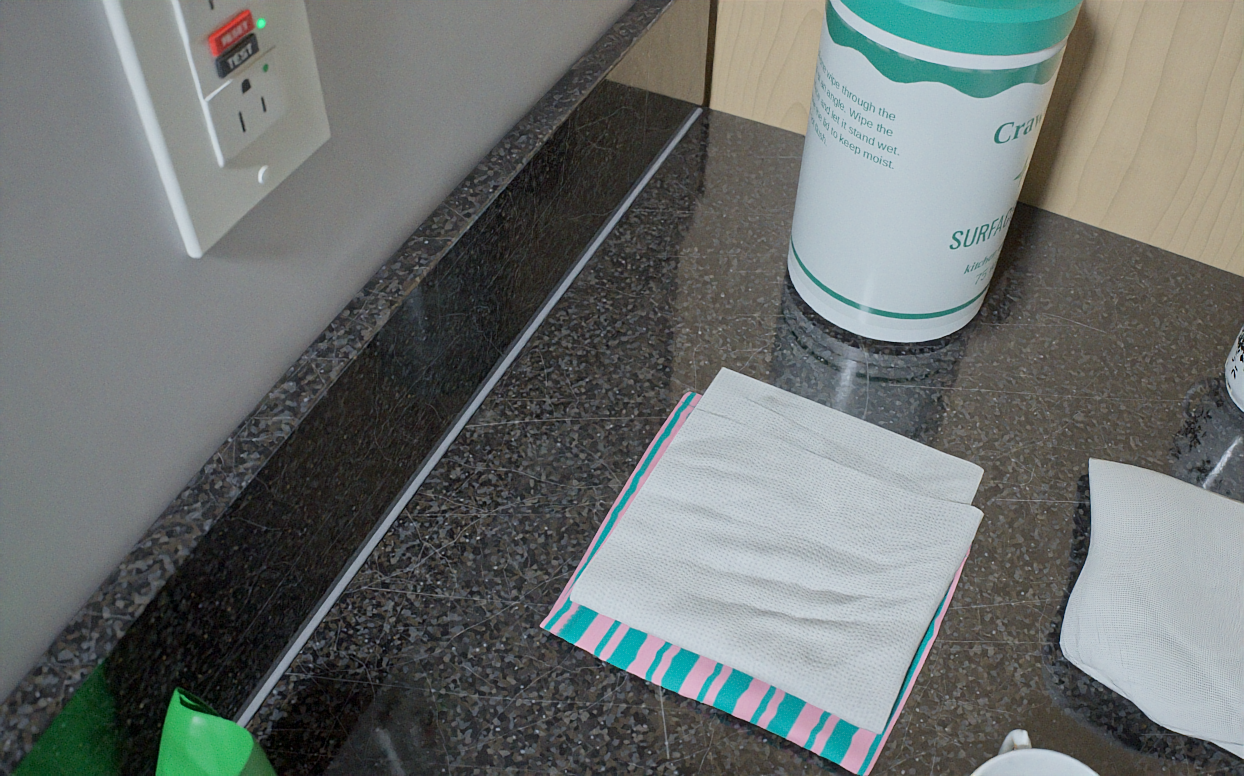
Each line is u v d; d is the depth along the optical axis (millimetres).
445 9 407
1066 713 411
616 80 534
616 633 428
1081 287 574
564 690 416
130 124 280
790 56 643
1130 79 556
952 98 428
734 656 411
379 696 412
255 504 365
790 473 477
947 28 404
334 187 382
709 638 416
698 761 398
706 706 413
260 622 393
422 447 474
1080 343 546
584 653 427
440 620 435
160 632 336
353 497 430
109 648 313
